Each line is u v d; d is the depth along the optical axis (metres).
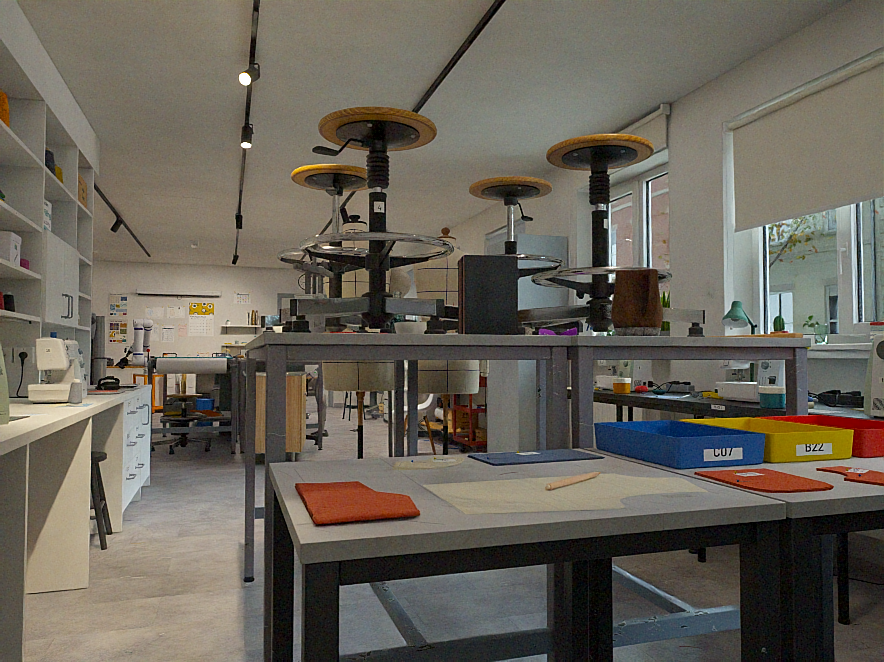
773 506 0.965
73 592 2.707
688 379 4.141
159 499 4.462
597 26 3.324
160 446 7.078
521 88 4.094
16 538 1.875
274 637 1.278
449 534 0.814
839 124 3.193
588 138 2.047
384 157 1.941
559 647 1.566
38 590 2.694
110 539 3.489
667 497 1.006
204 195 6.827
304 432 6.418
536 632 1.562
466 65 3.771
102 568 3.013
